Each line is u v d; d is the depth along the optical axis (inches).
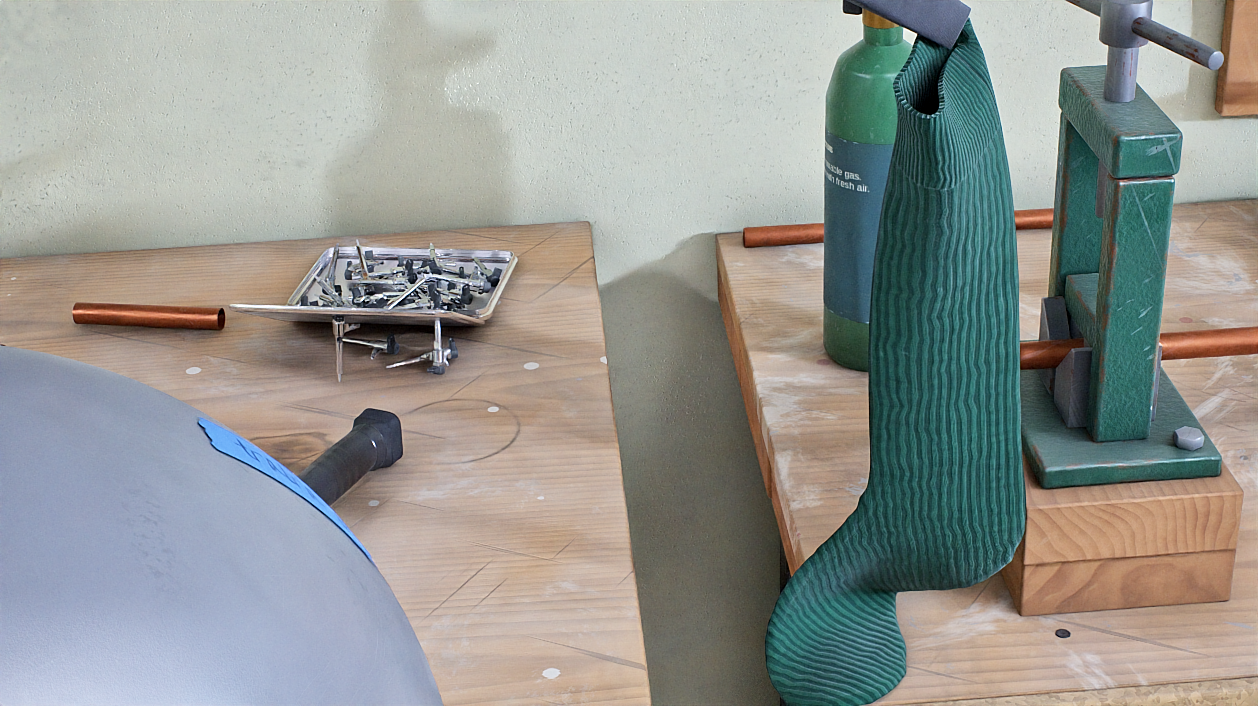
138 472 11.97
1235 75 58.20
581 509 44.69
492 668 39.40
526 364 51.21
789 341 53.50
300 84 57.14
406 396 49.89
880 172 48.78
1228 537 40.69
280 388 50.55
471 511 44.80
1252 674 39.50
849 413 49.77
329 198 58.90
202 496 12.16
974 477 38.07
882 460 38.14
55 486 11.48
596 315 53.65
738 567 66.32
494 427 48.27
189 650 11.26
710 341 62.13
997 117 33.43
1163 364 51.46
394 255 57.58
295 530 12.69
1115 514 40.21
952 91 32.54
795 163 59.44
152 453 12.26
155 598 11.26
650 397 62.95
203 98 57.13
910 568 40.09
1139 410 40.73
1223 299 54.76
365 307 52.86
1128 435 41.00
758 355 52.83
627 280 60.91
